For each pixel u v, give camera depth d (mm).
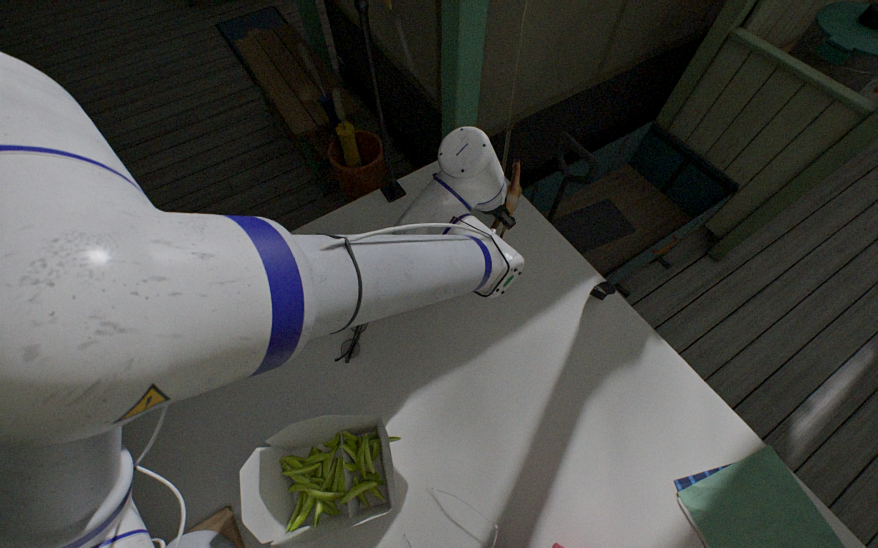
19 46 2836
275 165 2273
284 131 2310
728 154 1675
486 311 973
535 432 838
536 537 748
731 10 1398
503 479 795
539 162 2069
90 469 438
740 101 1537
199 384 234
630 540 745
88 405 181
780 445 1551
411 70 1751
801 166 1469
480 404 866
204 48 2822
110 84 2628
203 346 220
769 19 1498
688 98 1704
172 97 2564
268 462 737
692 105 1704
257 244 260
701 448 822
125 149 2337
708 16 1883
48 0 3134
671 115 1783
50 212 185
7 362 158
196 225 240
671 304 1845
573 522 759
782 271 1931
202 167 2267
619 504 774
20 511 417
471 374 898
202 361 223
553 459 812
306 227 1097
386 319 963
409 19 1541
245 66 2716
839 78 1376
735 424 845
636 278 1913
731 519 758
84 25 2964
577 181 1062
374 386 885
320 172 2154
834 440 1559
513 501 776
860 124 1254
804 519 757
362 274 352
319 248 325
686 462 809
